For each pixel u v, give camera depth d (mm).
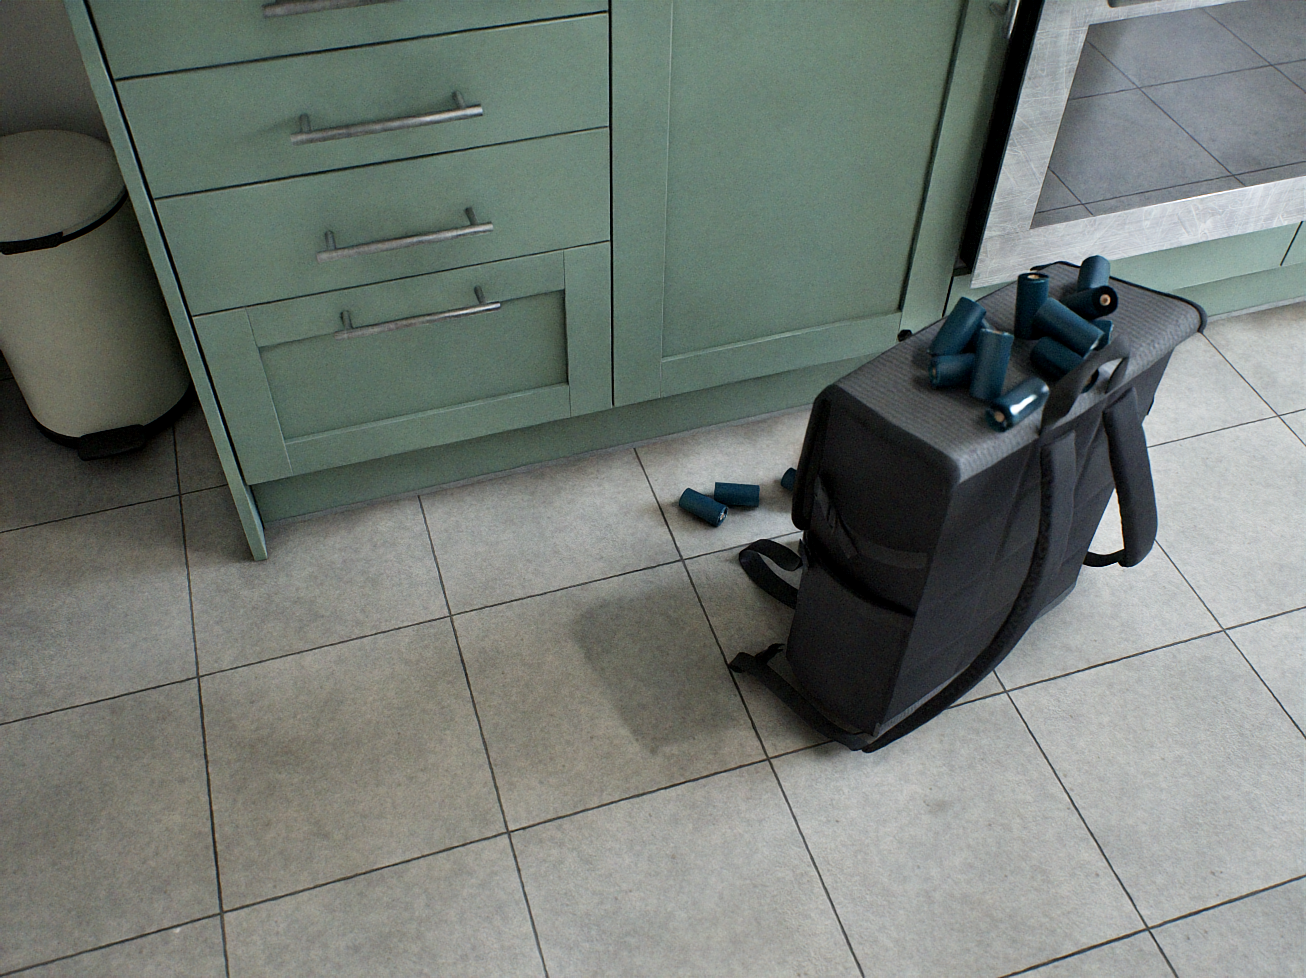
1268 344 2101
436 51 1297
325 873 1453
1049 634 1696
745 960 1394
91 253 1672
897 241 1706
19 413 1944
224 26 1212
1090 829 1506
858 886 1453
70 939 1397
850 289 1744
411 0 1251
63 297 1688
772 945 1405
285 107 1290
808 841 1490
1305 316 2151
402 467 1797
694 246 1602
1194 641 1693
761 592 1736
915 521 1289
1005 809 1522
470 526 1807
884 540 1342
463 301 1541
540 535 1797
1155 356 1328
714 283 1658
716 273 1646
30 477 1856
